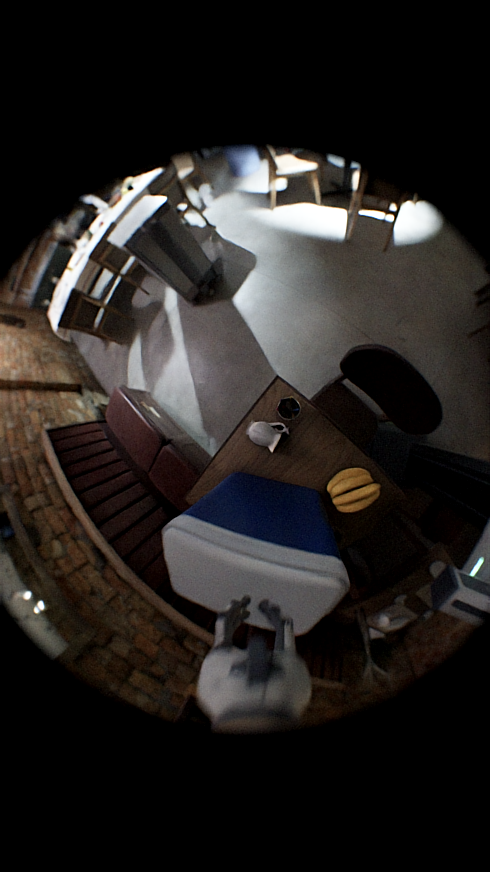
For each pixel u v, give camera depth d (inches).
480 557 6.37
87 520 25.91
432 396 12.75
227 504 15.15
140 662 13.42
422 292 29.32
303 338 44.52
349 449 19.86
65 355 64.27
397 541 45.03
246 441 23.41
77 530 26.10
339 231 31.74
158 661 15.36
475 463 14.03
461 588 5.18
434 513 25.87
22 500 19.05
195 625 23.04
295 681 2.01
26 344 41.73
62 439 33.90
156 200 14.65
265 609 6.40
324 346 43.33
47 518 22.02
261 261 42.14
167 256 26.61
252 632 27.37
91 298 38.41
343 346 41.78
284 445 22.09
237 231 40.89
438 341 31.58
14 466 20.71
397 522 32.63
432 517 25.88
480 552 6.59
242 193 34.49
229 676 2.15
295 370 46.93
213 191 36.49
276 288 43.25
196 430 58.97
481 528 10.64
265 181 29.89
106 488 35.30
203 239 44.81
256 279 44.13
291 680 2.04
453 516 23.87
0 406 24.05
